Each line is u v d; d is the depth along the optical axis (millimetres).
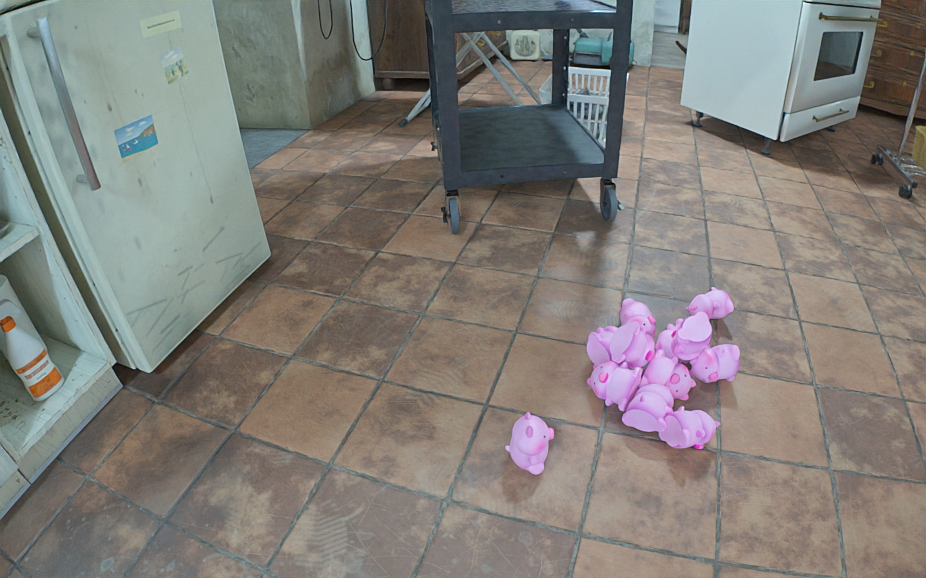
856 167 2119
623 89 1497
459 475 989
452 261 1584
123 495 944
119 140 980
